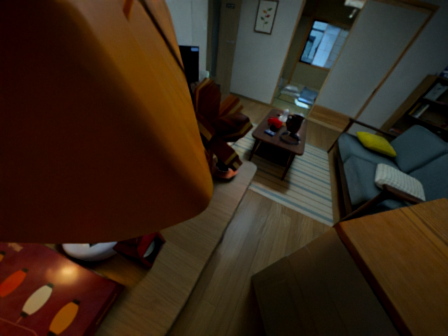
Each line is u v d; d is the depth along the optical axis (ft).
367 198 3.211
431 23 5.076
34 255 0.683
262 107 10.044
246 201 4.186
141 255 0.707
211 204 1.240
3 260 0.639
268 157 4.910
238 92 10.664
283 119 5.277
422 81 6.165
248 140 6.501
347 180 4.163
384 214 1.154
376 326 0.755
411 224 1.125
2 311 0.524
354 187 3.685
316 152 6.849
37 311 0.551
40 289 0.601
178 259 0.908
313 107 9.274
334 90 8.172
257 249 3.285
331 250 1.074
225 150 0.378
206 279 2.715
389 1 5.262
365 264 0.831
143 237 0.743
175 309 0.732
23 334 0.497
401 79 6.541
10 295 0.563
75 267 0.690
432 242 1.023
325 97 8.600
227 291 2.632
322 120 9.523
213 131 0.351
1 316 0.513
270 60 8.545
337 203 4.723
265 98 10.145
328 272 1.098
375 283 0.773
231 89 10.730
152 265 0.845
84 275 0.676
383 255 0.882
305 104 12.904
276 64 8.552
